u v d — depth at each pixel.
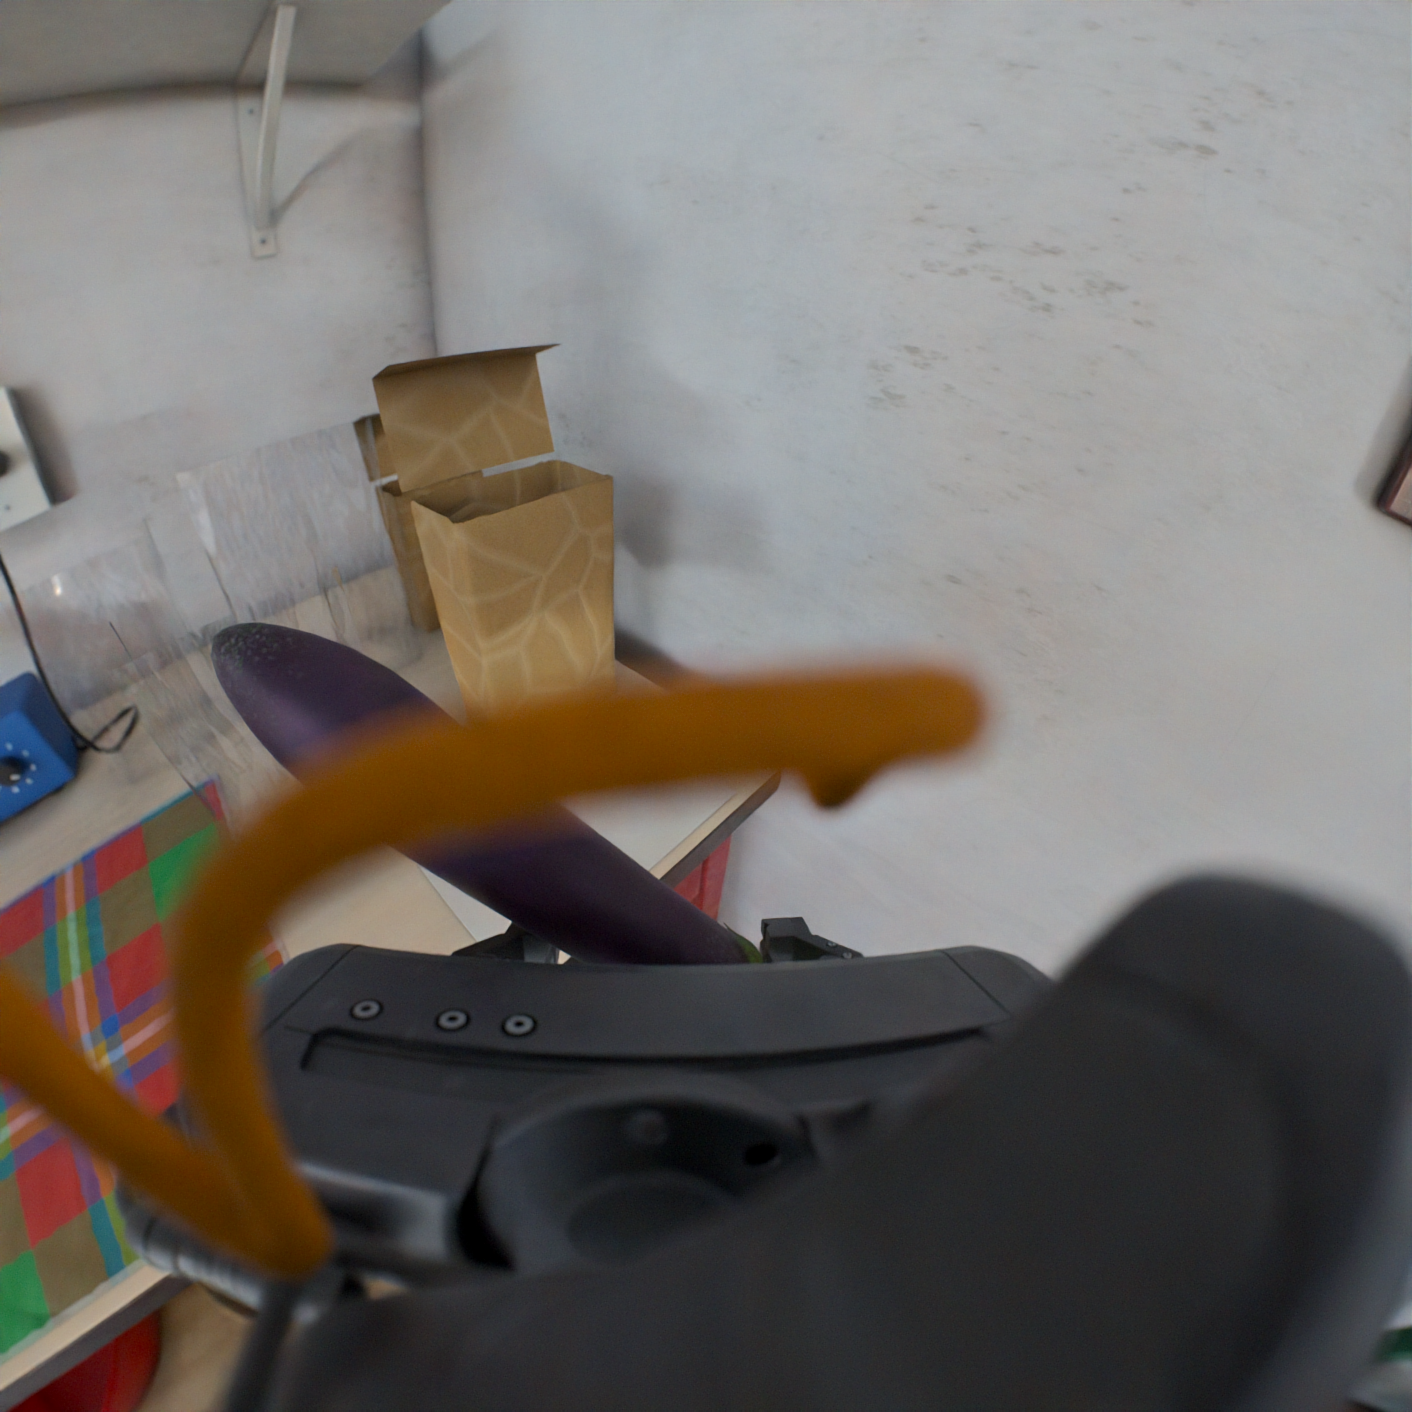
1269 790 0.218
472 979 0.115
